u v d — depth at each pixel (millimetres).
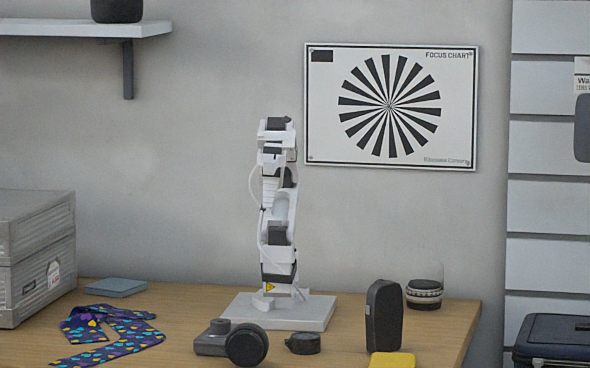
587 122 2269
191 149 2530
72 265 2495
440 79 2404
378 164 2452
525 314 2418
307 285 2523
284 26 2456
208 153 2524
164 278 2581
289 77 2469
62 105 2571
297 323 2248
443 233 2453
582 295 2401
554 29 2331
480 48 2387
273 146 2170
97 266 2607
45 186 2604
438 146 2424
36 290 2340
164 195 2555
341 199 2483
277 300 2317
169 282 2569
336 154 2466
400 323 2138
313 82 2454
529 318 2310
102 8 2386
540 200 2381
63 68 2559
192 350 2145
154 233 2571
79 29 2366
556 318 2305
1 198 2421
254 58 2477
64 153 2585
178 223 2558
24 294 2286
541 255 2396
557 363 2138
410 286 2386
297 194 2338
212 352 2109
